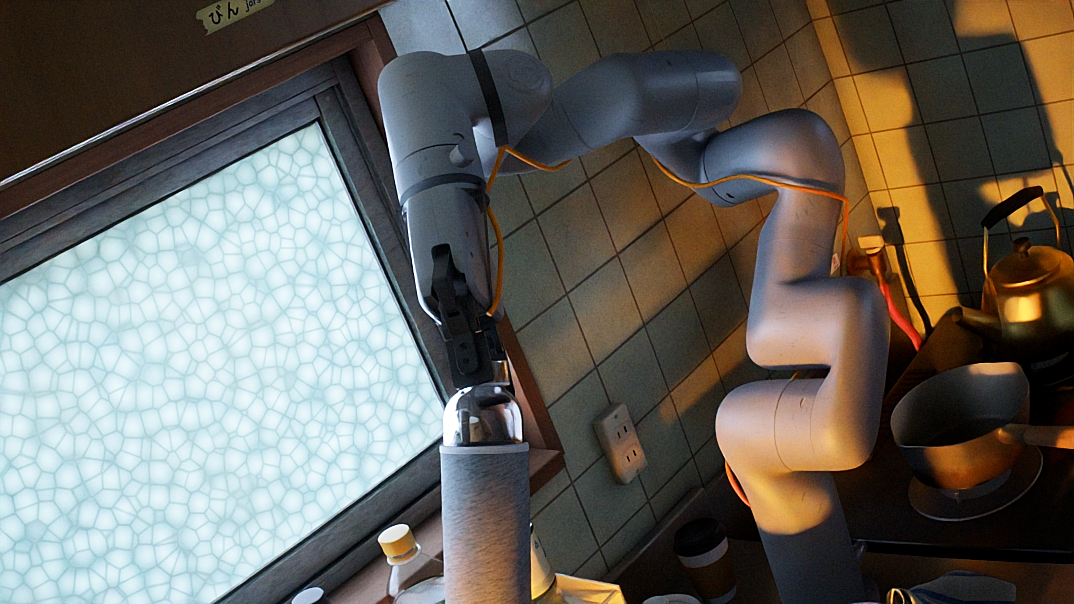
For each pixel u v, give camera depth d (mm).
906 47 1605
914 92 1623
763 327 1123
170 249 1100
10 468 968
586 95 1125
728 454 1101
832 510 1087
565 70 1356
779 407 1060
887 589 1132
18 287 1001
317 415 1173
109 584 1005
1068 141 1452
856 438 1006
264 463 1127
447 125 972
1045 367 1390
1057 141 1466
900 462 1365
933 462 1188
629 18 1440
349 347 1209
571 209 1330
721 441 1108
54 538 981
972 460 1159
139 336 1067
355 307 1221
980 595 1022
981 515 1168
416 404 1251
